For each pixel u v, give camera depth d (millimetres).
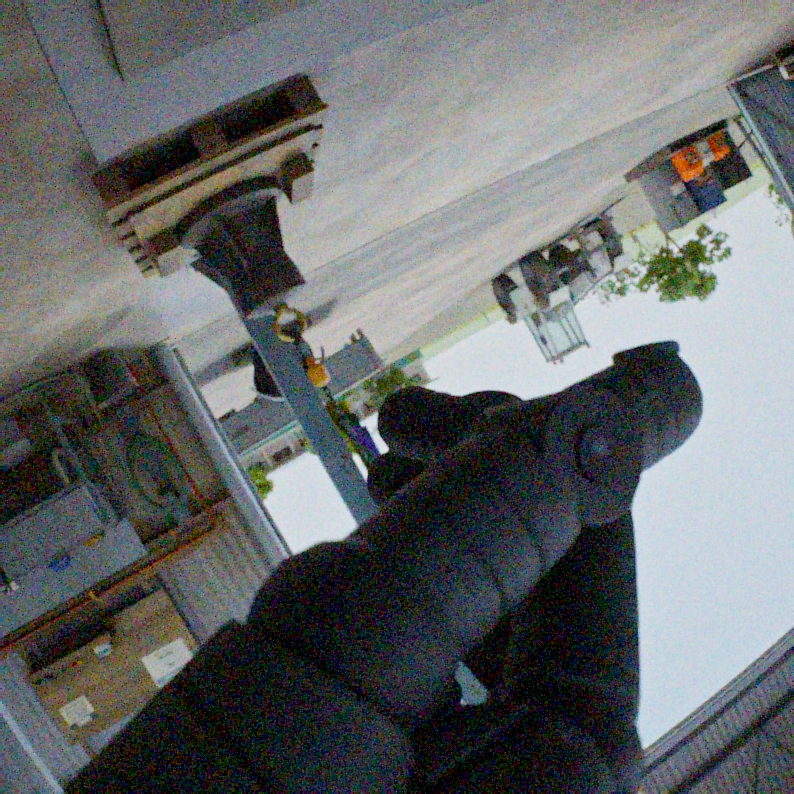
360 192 3557
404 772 60
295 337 2257
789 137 5946
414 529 71
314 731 56
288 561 71
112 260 2529
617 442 85
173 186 1903
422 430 130
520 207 7431
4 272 2039
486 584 71
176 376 4381
